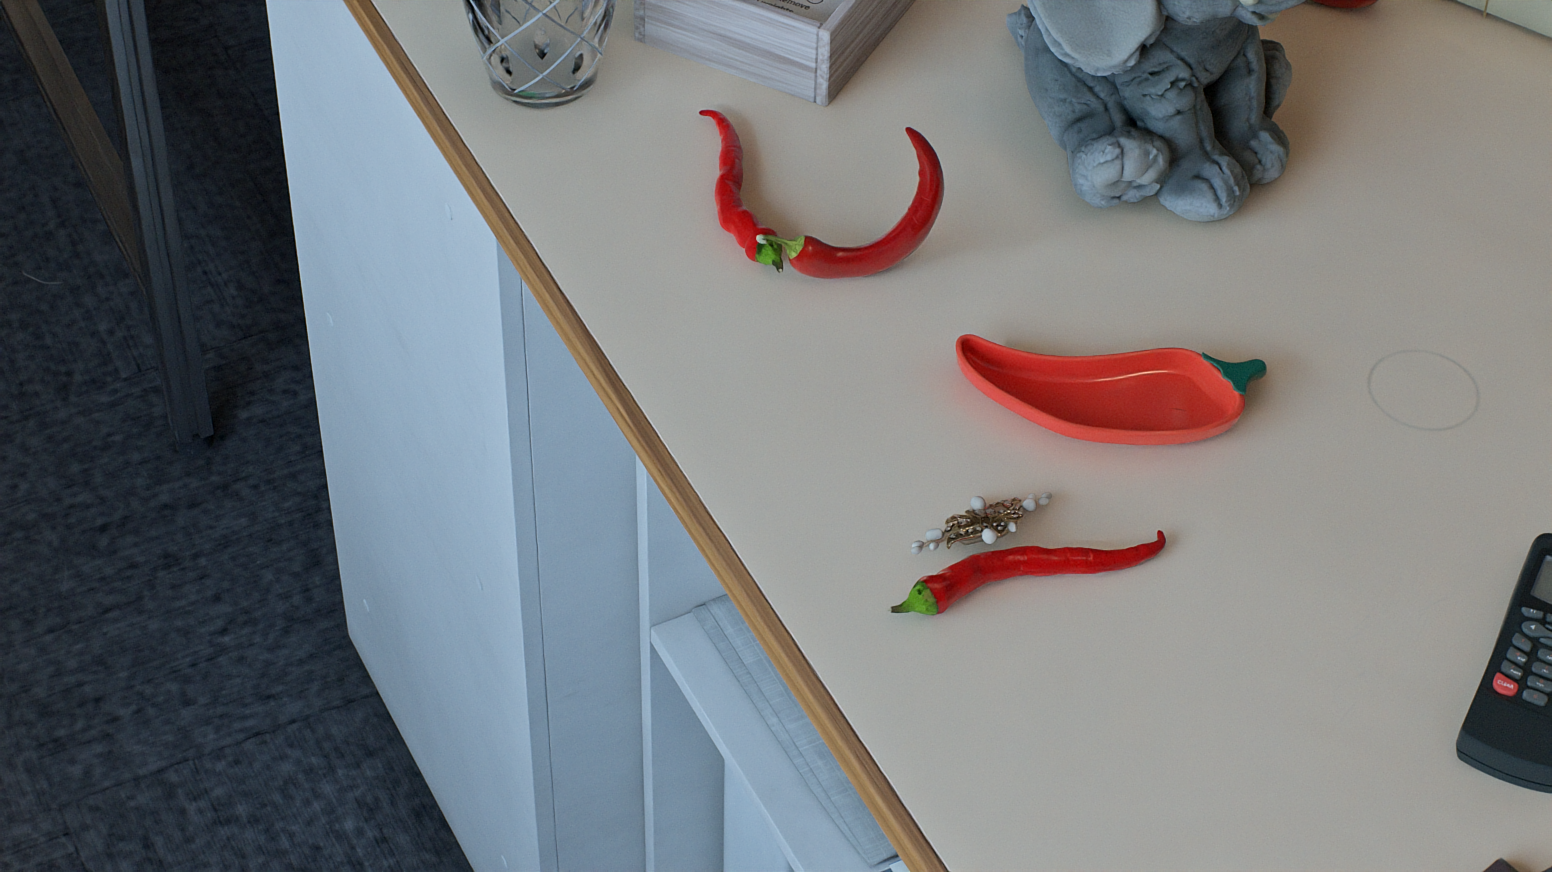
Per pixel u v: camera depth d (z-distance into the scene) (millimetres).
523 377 1833
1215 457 1580
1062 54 1672
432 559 2199
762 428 1589
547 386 1849
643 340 1636
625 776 2181
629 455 1932
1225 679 1468
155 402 2857
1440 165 1763
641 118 1777
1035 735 1440
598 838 2220
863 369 1623
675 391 1608
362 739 2562
